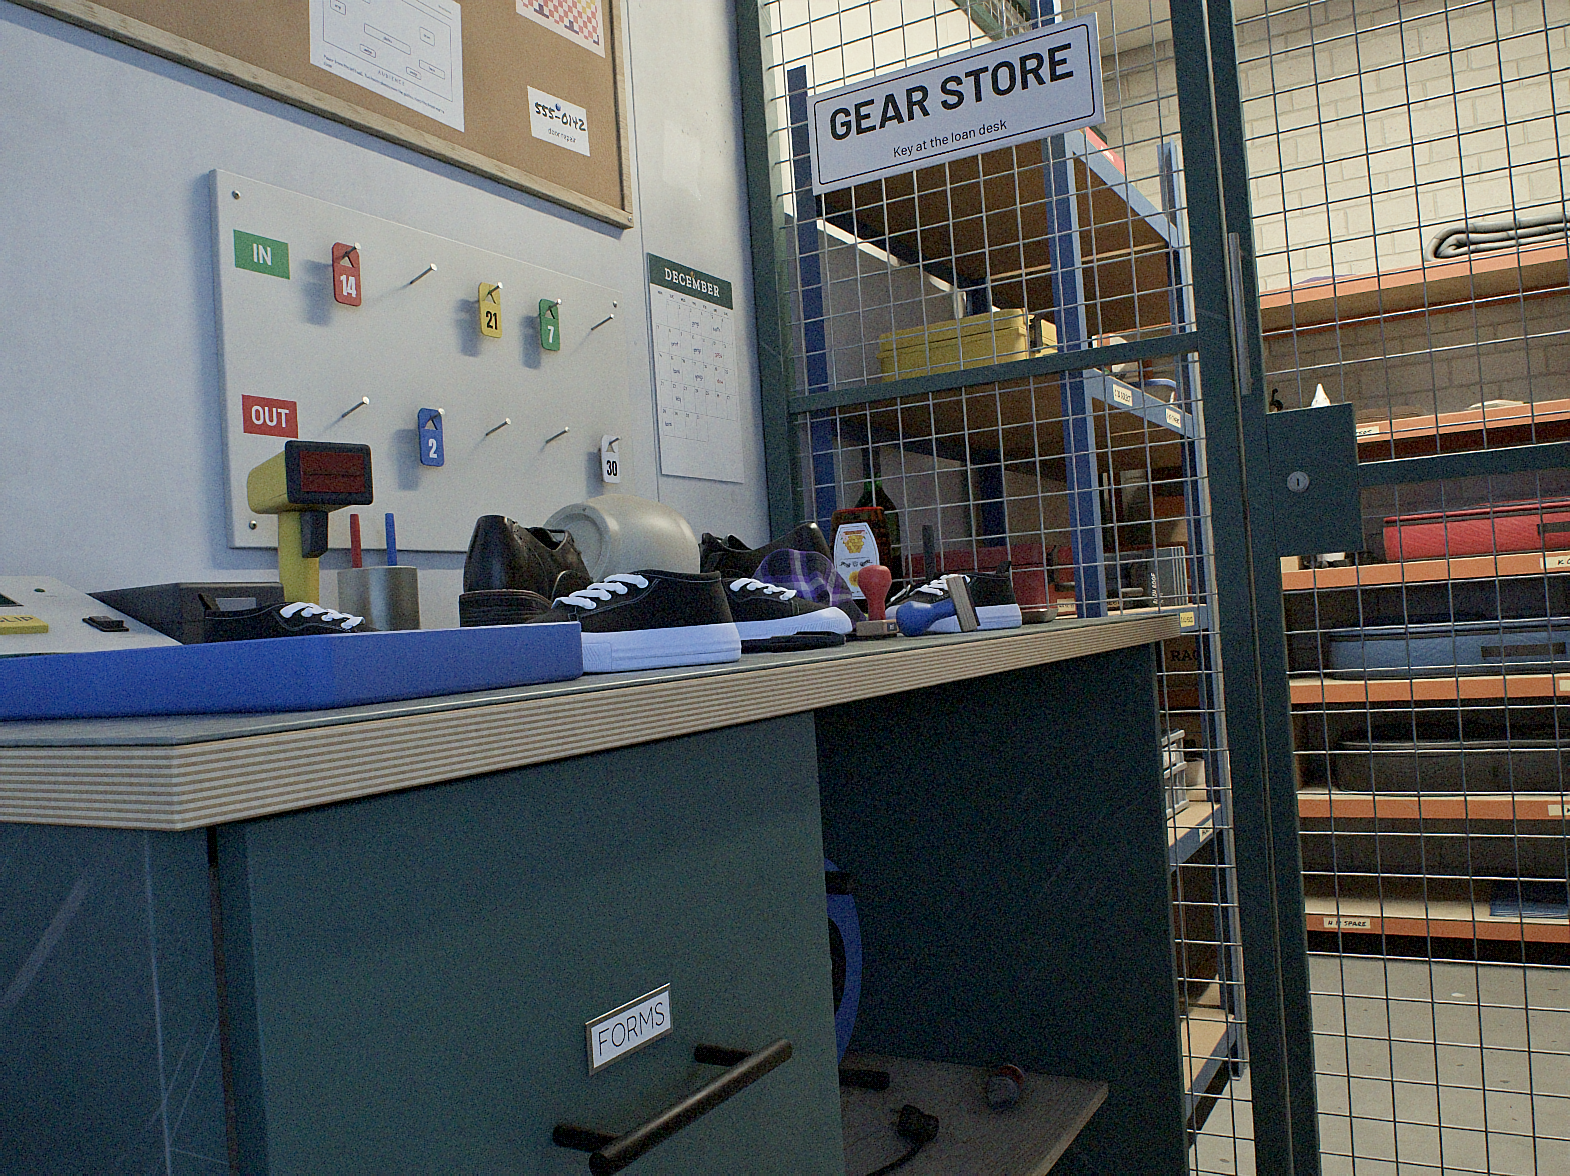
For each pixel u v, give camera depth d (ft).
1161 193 8.091
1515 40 10.635
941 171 6.524
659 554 4.020
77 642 2.666
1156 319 10.368
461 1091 1.652
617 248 5.444
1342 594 11.413
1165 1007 5.093
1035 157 6.404
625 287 5.475
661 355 5.656
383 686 1.738
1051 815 5.322
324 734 1.457
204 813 1.316
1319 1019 8.785
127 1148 1.389
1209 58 5.319
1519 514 9.561
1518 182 10.650
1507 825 10.771
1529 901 9.891
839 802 5.823
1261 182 11.701
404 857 1.598
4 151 3.187
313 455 3.259
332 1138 1.471
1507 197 10.694
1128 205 5.476
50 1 3.260
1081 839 5.259
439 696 1.845
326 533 3.370
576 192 5.141
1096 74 5.484
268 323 3.812
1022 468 9.378
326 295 4.010
